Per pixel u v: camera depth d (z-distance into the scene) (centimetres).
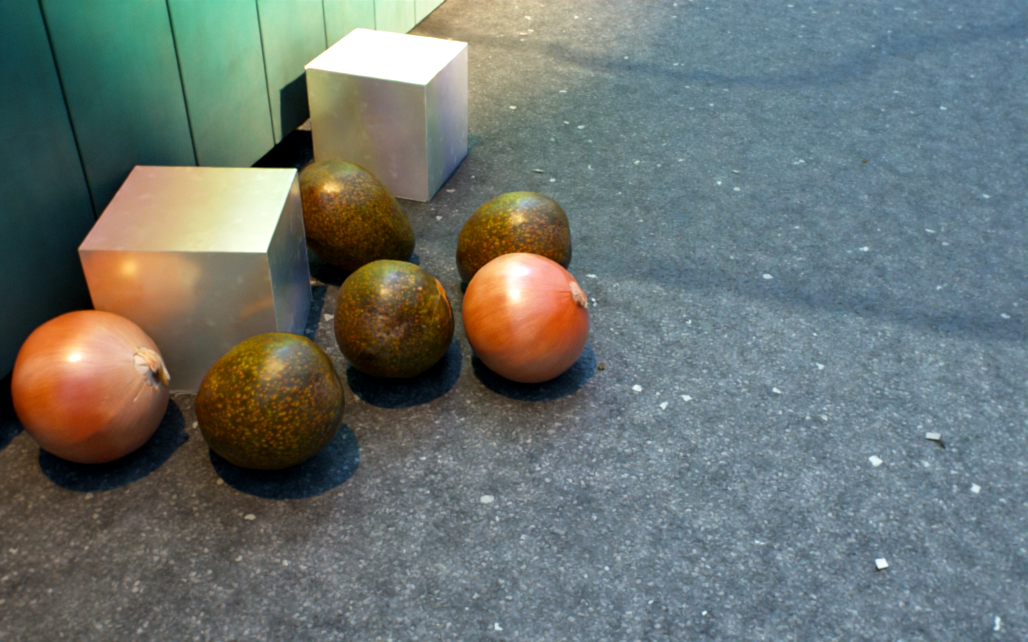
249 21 69.7
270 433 47.6
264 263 52.2
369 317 53.5
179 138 63.8
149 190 57.0
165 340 55.1
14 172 49.8
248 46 70.2
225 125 69.1
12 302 51.3
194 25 63.1
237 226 53.9
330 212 63.7
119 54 56.2
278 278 54.9
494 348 55.7
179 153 64.1
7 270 50.6
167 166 63.0
